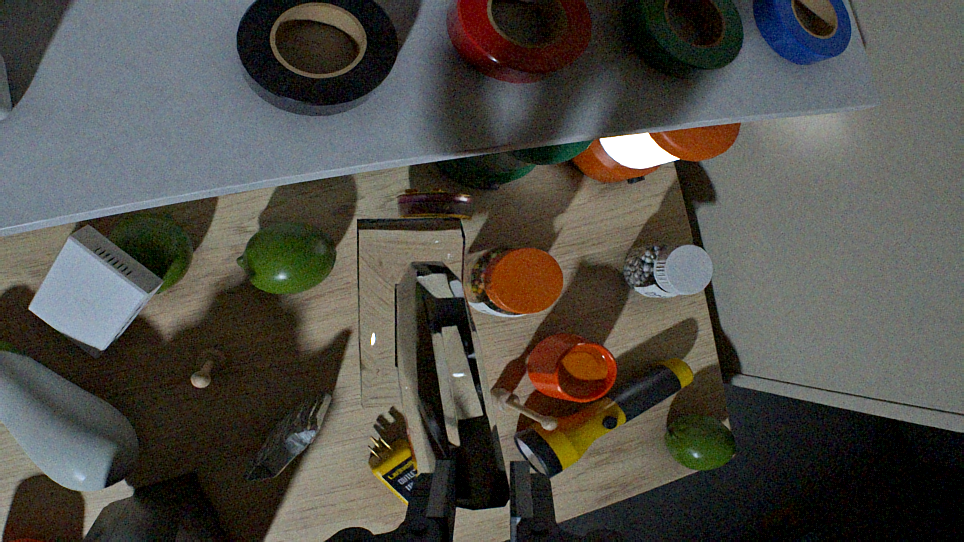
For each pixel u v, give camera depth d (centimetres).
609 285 59.1
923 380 43.9
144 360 46.4
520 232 56.5
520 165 51.0
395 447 50.5
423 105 27.1
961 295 39.5
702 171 63.5
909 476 200.0
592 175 57.5
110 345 44.2
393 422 52.5
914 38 37.6
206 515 44.0
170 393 46.9
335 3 24.1
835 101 35.1
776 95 33.5
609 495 58.7
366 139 26.3
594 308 58.6
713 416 62.7
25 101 22.0
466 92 27.8
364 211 52.2
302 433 44.2
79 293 40.3
